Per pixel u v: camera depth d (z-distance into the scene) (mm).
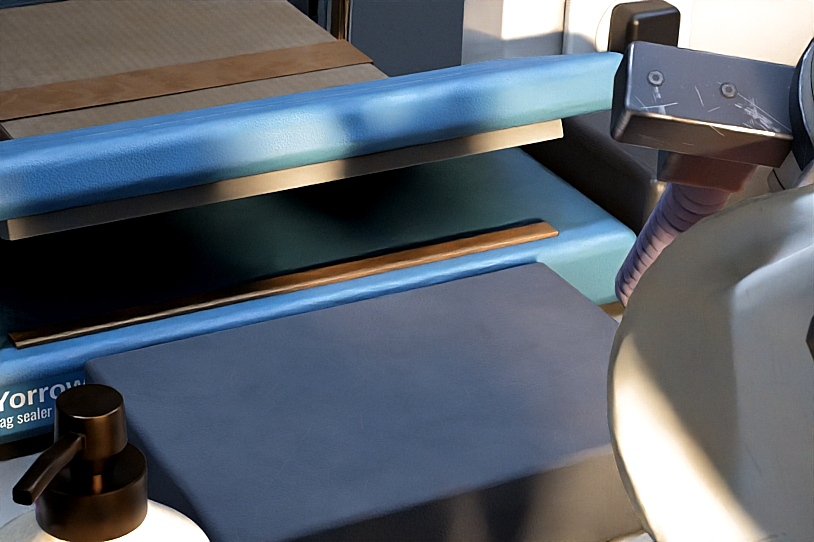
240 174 875
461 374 858
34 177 832
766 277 376
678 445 410
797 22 1274
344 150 894
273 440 808
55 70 1492
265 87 1480
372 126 897
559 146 1046
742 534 403
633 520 835
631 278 658
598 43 1195
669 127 558
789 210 390
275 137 877
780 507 393
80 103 1440
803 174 540
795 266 366
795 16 1271
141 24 1579
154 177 855
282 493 775
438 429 819
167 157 857
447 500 782
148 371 851
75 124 1412
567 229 985
